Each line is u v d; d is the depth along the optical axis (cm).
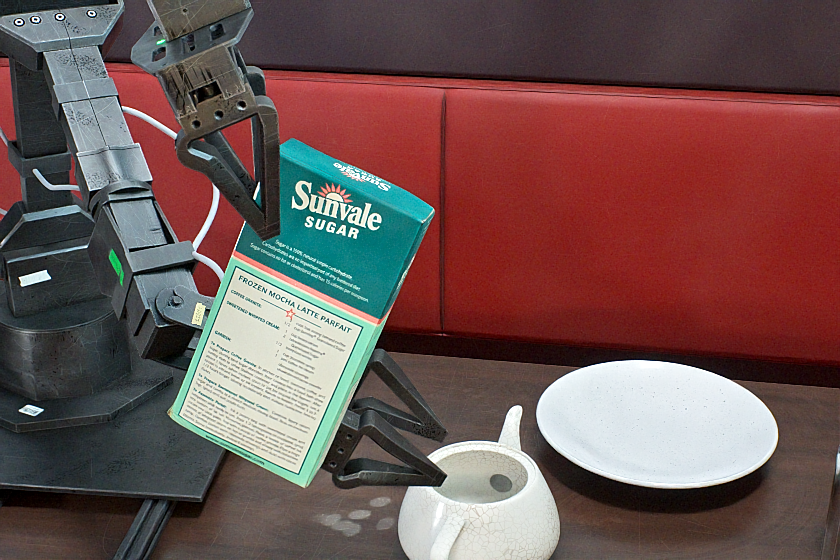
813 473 111.1
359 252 65.1
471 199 168.4
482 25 161.6
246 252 66.2
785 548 101.2
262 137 60.9
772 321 168.4
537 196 166.5
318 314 66.3
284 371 67.5
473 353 185.1
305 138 168.6
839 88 157.2
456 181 167.7
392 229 64.3
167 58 57.7
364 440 116.1
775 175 159.7
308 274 65.8
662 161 161.4
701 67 159.1
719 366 179.1
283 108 167.6
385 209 64.0
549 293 172.3
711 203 162.6
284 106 167.5
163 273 82.2
